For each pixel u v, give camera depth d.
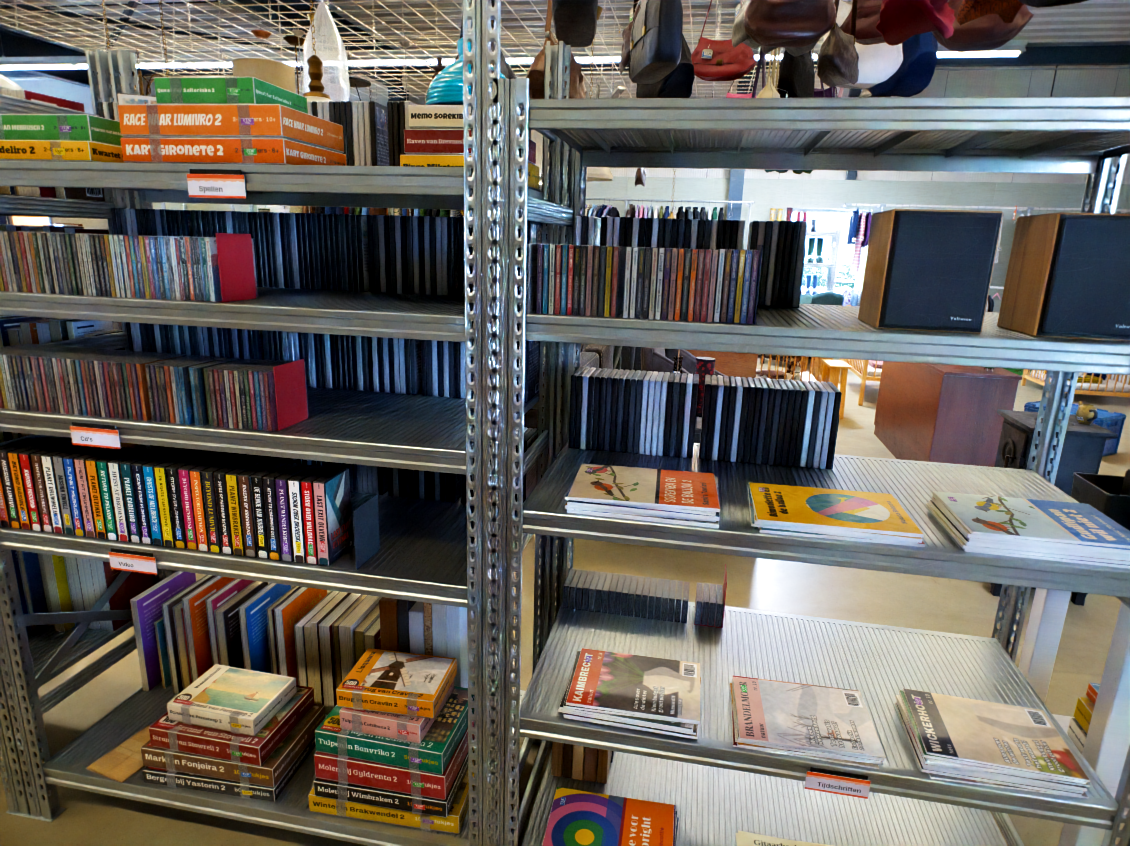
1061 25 7.997
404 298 1.634
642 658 1.638
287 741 1.778
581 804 1.741
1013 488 1.587
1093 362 1.114
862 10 2.746
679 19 1.924
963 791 1.333
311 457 1.420
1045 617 1.904
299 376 1.513
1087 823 1.303
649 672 1.585
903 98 1.069
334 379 1.860
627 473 1.493
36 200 1.758
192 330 1.906
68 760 1.825
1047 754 1.356
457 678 1.856
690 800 1.812
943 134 1.383
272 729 1.736
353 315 1.326
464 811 1.666
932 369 4.615
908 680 1.654
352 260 1.767
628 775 1.890
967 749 1.363
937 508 1.391
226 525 1.519
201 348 1.910
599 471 1.500
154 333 1.930
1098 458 3.024
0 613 1.684
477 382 1.309
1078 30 8.209
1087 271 1.124
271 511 1.487
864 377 7.026
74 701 2.293
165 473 1.516
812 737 1.410
